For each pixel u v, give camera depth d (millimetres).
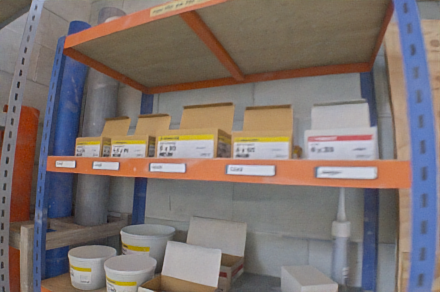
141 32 669
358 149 414
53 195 1041
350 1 500
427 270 301
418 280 303
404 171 333
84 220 934
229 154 587
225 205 907
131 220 1039
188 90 1036
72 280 638
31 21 695
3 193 631
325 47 703
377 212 689
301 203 805
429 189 315
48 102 683
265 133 486
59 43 704
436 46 592
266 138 484
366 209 721
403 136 587
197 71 919
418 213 317
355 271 714
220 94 974
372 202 717
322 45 694
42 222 665
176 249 633
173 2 538
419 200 318
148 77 994
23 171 890
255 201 866
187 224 958
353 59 759
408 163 332
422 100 331
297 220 803
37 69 1130
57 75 682
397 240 580
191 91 1029
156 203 1027
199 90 1015
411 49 344
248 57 794
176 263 618
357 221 732
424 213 314
